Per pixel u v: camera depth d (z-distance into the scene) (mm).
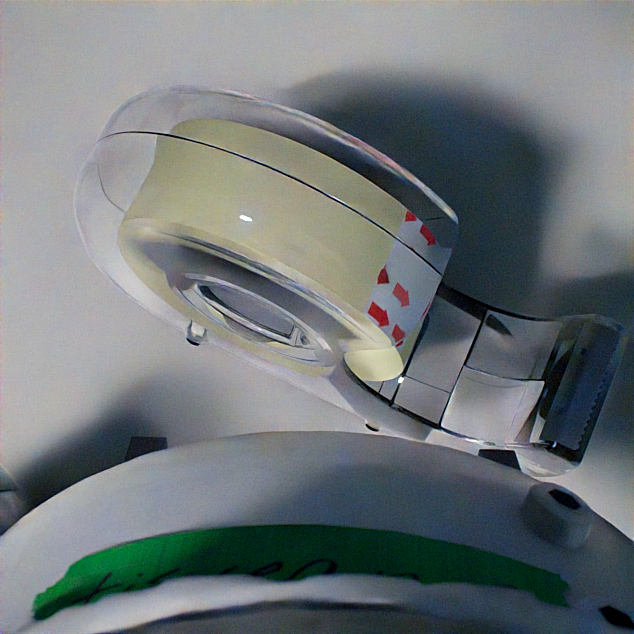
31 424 263
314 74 286
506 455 151
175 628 67
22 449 262
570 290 278
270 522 102
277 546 98
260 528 101
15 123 279
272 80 285
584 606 92
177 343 269
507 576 98
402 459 114
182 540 101
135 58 285
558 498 108
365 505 105
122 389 266
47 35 285
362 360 235
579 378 225
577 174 285
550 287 278
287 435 119
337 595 68
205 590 70
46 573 104
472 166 284
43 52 284
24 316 269
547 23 293
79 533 108
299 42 288
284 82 286
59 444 263
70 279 271
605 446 270
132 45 285
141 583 96
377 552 98
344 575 70
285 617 66
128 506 109
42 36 284
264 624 66
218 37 287
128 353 268
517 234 280
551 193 283
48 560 106
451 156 284
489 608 69
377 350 225
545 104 288
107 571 99
